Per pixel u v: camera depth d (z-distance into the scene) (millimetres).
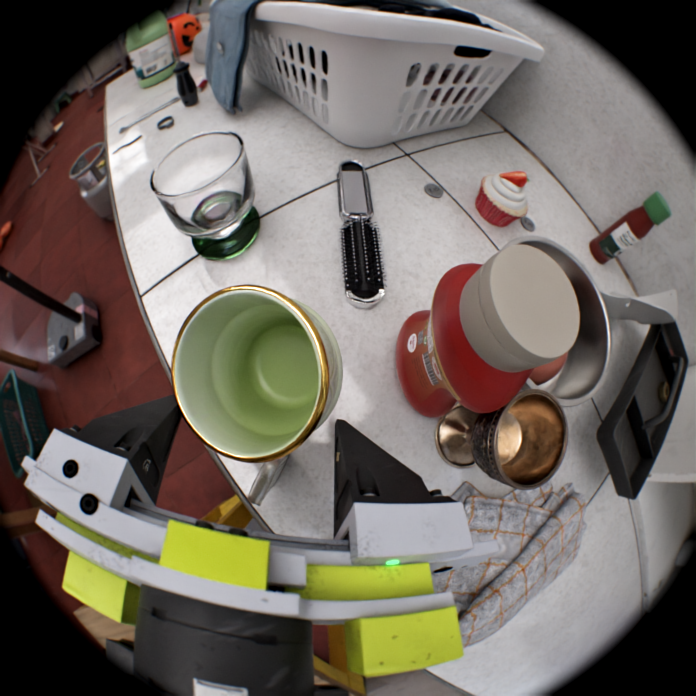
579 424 288
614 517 265
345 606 62
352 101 249
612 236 295
